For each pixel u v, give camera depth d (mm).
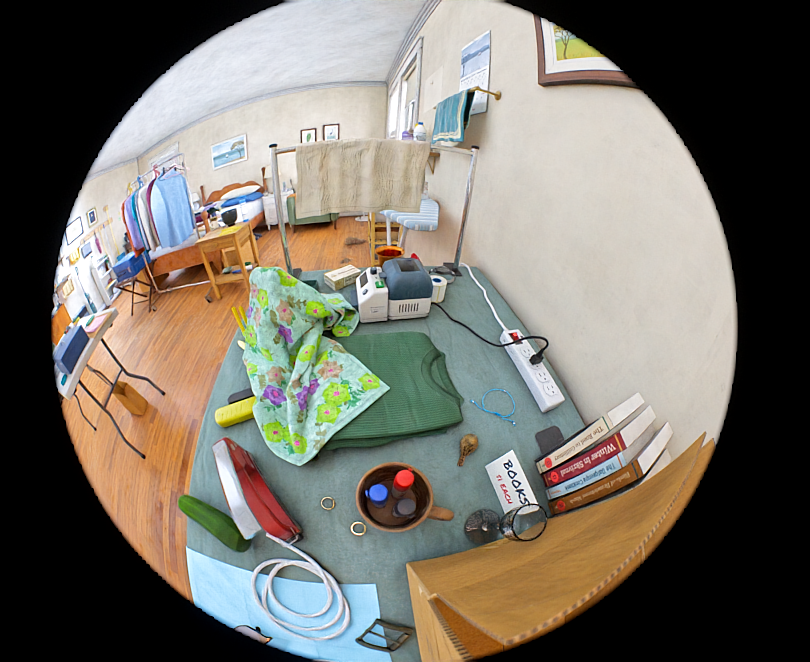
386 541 215
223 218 1500
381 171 502
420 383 394
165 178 910
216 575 107
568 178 332
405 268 507
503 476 265
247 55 660
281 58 968
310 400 339
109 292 1762
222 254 1829
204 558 122
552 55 143
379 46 1052
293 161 2947
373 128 2796
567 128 268
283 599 116
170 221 1216
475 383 425
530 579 53
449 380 425
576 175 307
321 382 358
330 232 3141
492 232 699
